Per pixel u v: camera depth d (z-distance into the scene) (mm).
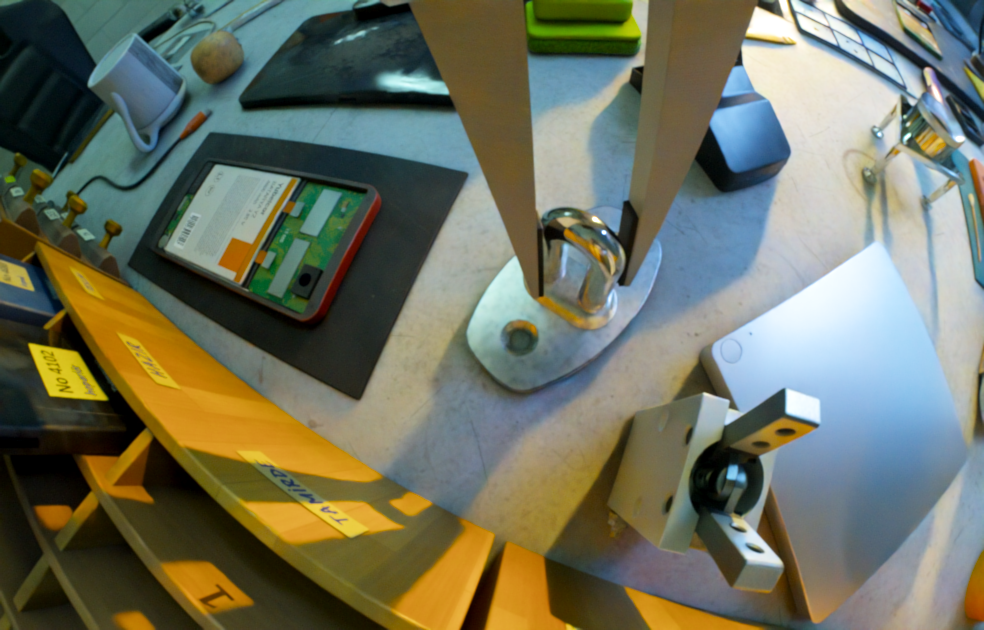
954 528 93
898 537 94
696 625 96
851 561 97
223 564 68
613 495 132
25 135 405
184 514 75
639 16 227
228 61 246
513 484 144
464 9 57
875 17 208
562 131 194
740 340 134
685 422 90
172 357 129
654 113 80
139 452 71
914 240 149
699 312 156
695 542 75
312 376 165
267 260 180
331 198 188
